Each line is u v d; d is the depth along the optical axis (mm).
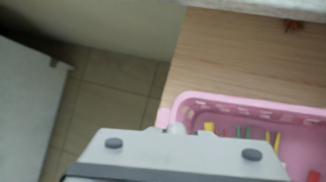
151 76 1355
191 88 479
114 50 1374
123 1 717
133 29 938
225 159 96
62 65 1361
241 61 457
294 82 432
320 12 294
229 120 453
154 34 930
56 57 1527
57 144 1488
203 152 100
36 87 1249
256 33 453
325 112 346
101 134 111
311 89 424
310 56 427
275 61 442
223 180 83
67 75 1494
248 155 95
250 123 443
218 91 465
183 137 111
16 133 1214
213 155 98
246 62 455
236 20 464
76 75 1481
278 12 317
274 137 431
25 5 999
